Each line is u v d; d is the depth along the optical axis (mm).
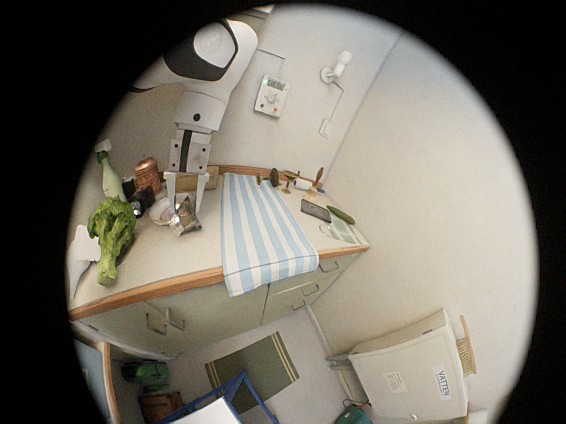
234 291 223
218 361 662
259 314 596
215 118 88
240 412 523
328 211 528
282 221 358
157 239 161
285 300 616
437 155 187
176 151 86
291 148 477
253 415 546
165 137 142
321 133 450
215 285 249
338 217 575
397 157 332
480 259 139
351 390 805
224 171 406
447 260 265
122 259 88
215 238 234
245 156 414
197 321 328
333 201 708
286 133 405
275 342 918
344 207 650
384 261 512
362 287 645
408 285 424
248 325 674
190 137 83
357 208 581
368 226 551
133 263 107
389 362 404
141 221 148
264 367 777
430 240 316
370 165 450
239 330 674
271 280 274
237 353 755
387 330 531
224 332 568
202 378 544
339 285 799
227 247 232
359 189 541
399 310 469
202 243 213
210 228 242
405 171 327
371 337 623
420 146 229
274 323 1009
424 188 285
